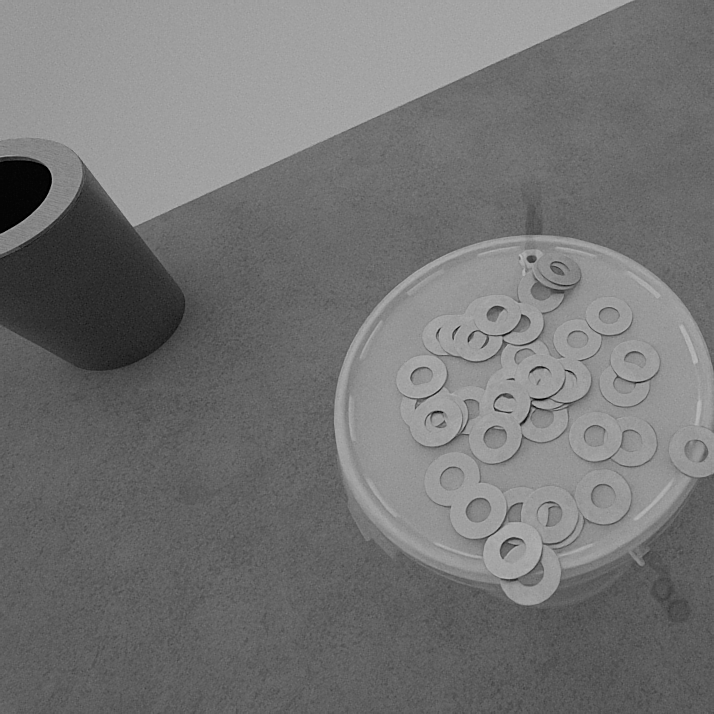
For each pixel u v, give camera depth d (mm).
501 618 823
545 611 828
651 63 1507
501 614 826
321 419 982
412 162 1310
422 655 799
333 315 1092
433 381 608
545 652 801
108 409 990
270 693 775
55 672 786
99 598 835
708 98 1432
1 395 1003
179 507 903
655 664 794
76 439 962
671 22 1605
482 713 764
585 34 1574
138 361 1039
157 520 893
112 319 951
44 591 839
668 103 1422
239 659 795
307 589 842
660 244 1186
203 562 861
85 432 968
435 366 618
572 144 1343
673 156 1323
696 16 1621
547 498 543
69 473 931
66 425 974
